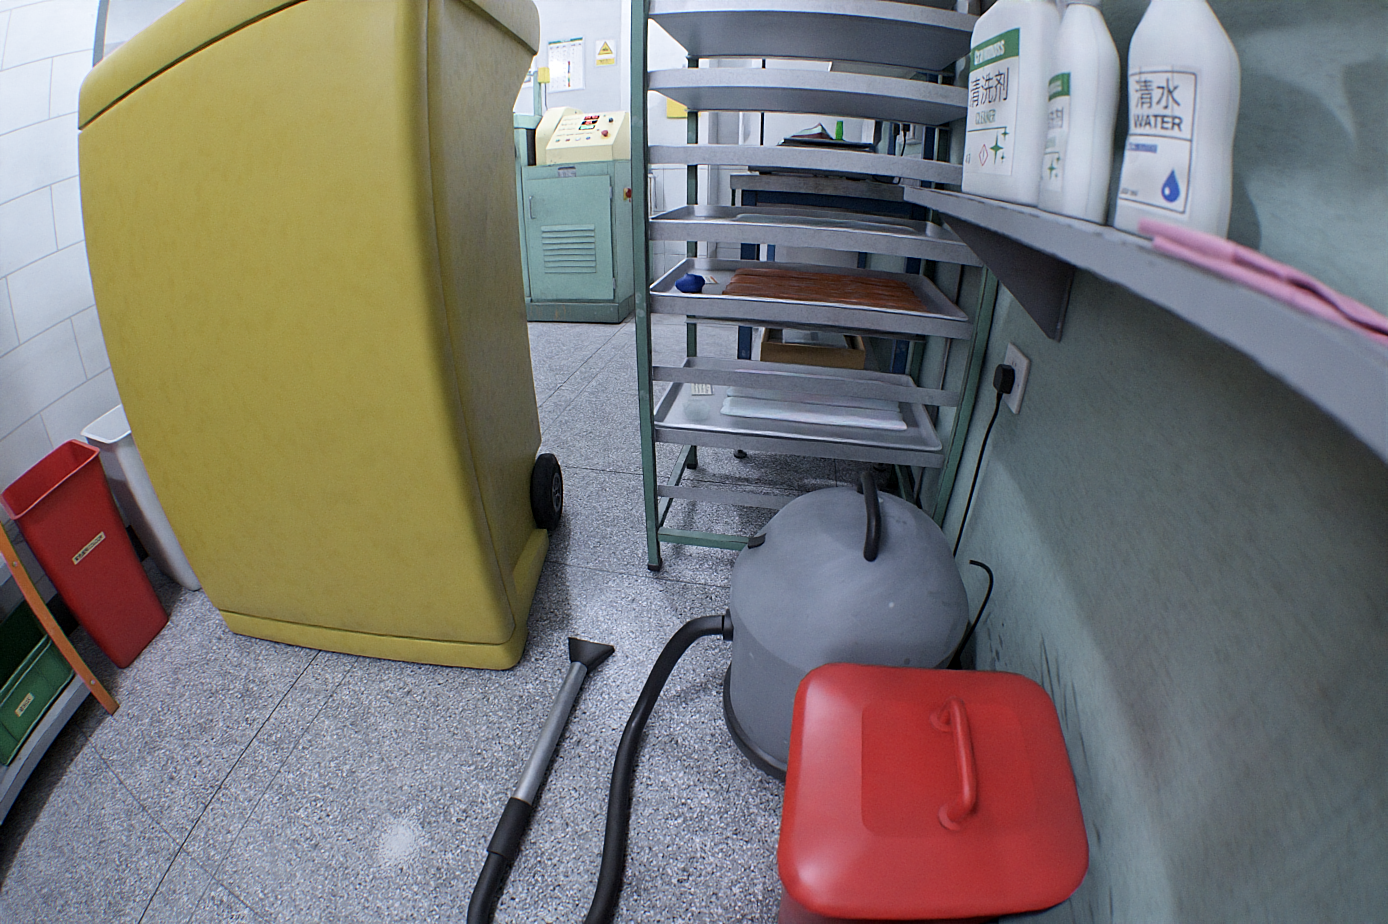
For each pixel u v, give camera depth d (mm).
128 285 542
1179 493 352
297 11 414
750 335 1513
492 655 940
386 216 571
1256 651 227
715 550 1322
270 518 774
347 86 482
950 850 326
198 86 426
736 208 1243
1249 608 245
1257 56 183
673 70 760
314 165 524
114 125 403
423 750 791
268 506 762
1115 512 454
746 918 583
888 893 307
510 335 1089
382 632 909
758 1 682
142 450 689
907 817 355
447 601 871
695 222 899
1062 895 279
